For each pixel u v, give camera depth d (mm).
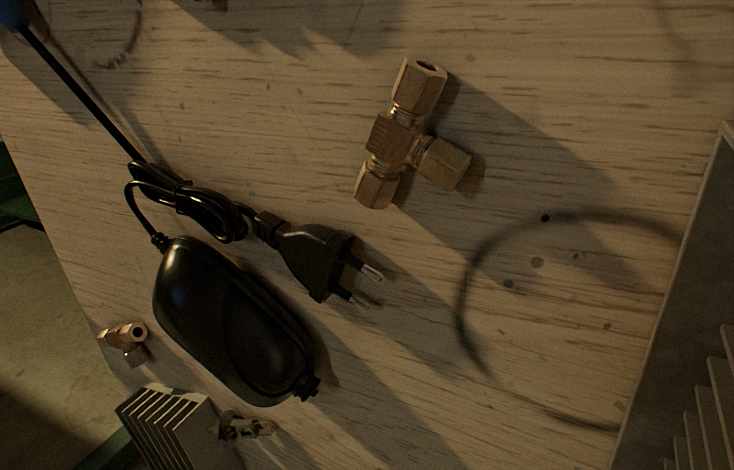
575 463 175
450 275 161
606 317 141
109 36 186
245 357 194
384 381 206
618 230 127
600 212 127
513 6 113
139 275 267
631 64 108
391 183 143
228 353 194
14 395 659
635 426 151
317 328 211
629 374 146
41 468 548
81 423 606
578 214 130
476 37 121
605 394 154
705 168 110
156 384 327
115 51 188
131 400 321
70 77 199
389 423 219
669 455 150
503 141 130
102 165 232
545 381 163
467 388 183
